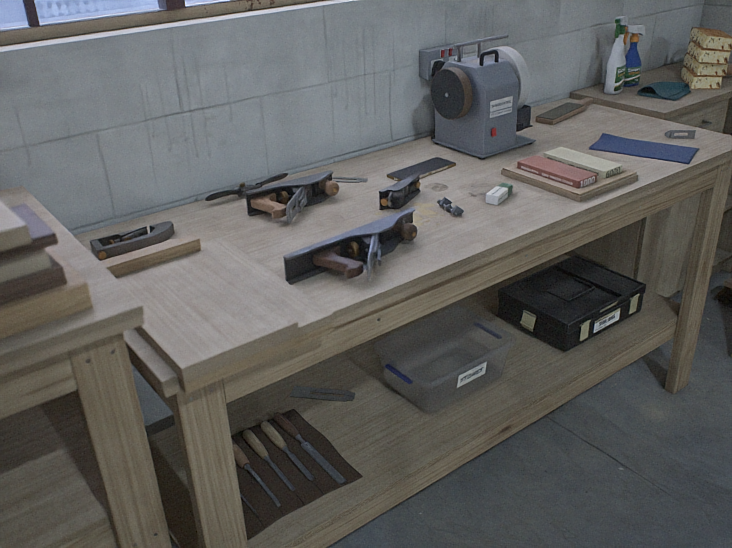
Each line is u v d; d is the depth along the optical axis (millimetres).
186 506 1795
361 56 2150
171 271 1520
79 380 1173
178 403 1307
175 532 1724
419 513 2144
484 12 2378
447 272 1576
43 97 1667
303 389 2190
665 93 2668
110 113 1770
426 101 2364
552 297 2410
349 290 1483
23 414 1620
